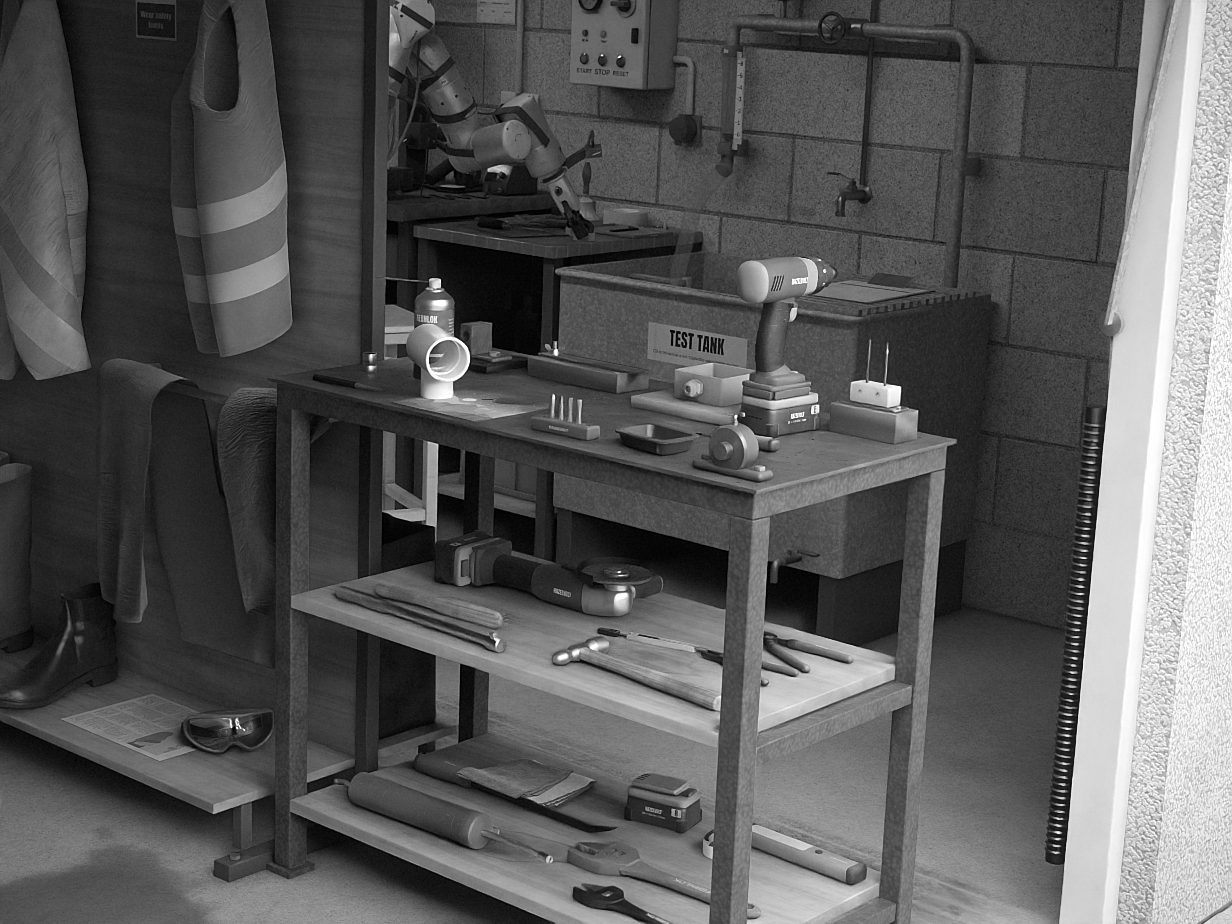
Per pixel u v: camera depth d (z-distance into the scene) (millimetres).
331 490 3806
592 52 5780
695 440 3163
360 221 3656
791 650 3377
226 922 3487
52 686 4088
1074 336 5117
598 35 5757
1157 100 3209
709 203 5777
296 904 3564
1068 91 5033
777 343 3191
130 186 4057
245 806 3685
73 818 3877
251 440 3670
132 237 4076
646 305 5183
